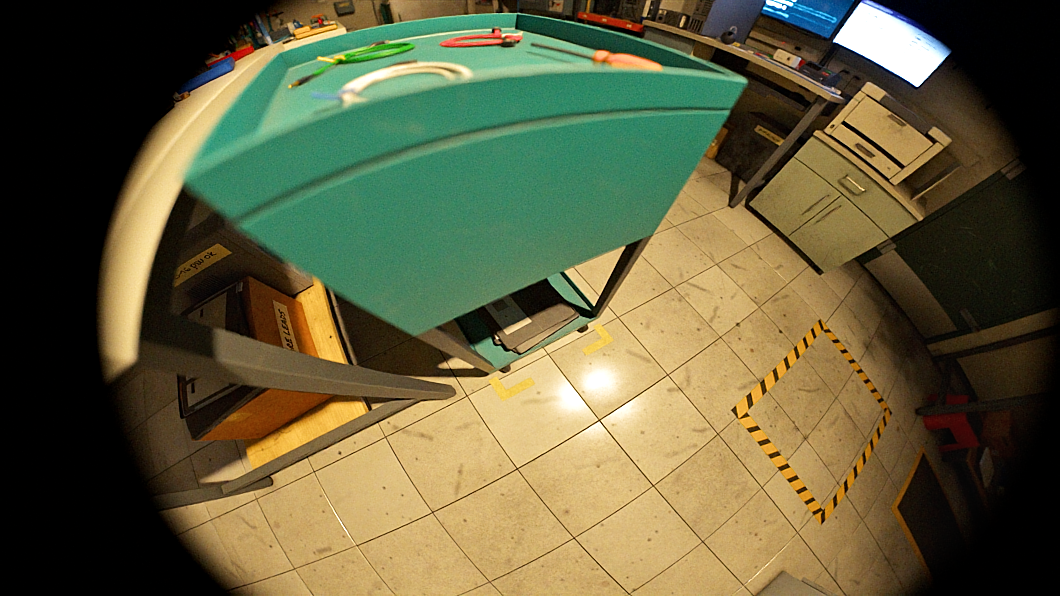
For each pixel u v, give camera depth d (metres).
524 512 0.632
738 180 1.505
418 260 0.180
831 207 0.960
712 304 1.023
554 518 0.634
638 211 0.298
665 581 0.566
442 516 0.593
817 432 0.832
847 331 1.076
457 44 0.211
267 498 0.495
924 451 0.827
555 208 0.214
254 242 0.438
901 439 0.850
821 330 1.050
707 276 1.085
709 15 0.695
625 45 0.212
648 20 0.904
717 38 0.799
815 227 1.079
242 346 0.159
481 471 0.668
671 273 1.064
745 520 0.670
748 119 1.210
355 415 0.531
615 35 0.209
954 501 0.699
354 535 0.515
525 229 0.219
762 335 0.991
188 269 0.334
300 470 0.565
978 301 0.792
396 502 0.588
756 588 0.554
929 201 0.830
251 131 0.097
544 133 0.138
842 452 0.802
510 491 0.654
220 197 0.063
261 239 0.092
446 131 0.107
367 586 0.445
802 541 0.636
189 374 0.114
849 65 0.726
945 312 0.980
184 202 0.128
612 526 0.639
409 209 0.137
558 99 0.120
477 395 0.763
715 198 1.359
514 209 0.189
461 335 0.838
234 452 0.526
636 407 0.808
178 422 0.495
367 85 0.140
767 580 0.567
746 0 0.626
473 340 0.720
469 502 0.623
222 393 0.311
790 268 1.197
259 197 0.076
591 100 0.129
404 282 0.192
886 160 0.671
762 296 1.082
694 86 0.148
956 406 0.725
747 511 0.685
